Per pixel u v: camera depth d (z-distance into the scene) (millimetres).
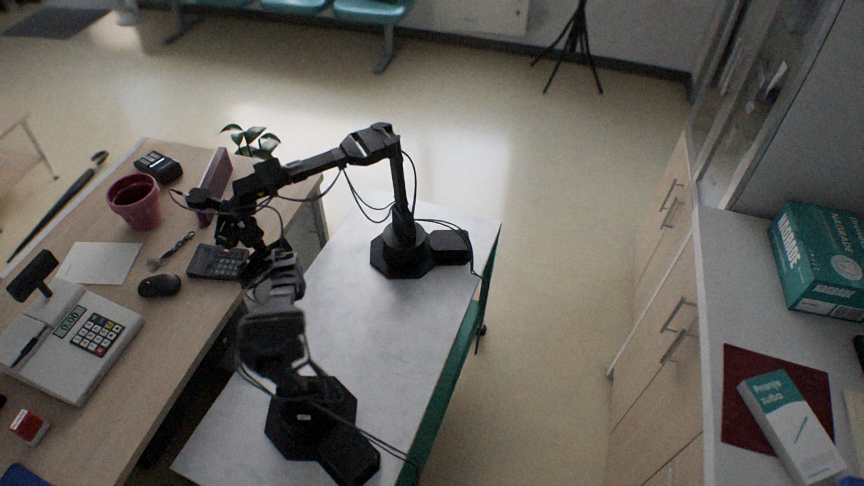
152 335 1180
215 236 1121
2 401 1039
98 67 3639
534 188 2667
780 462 820
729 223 1224
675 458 1047
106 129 3067
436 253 1444
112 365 1123
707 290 1082
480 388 1892
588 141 2952
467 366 1955
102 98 3326
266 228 1422
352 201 2599
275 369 784
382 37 3874
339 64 3583
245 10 4095
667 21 3184
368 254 1495
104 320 1146
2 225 2490
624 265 2303
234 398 1184
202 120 3112
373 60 3621
